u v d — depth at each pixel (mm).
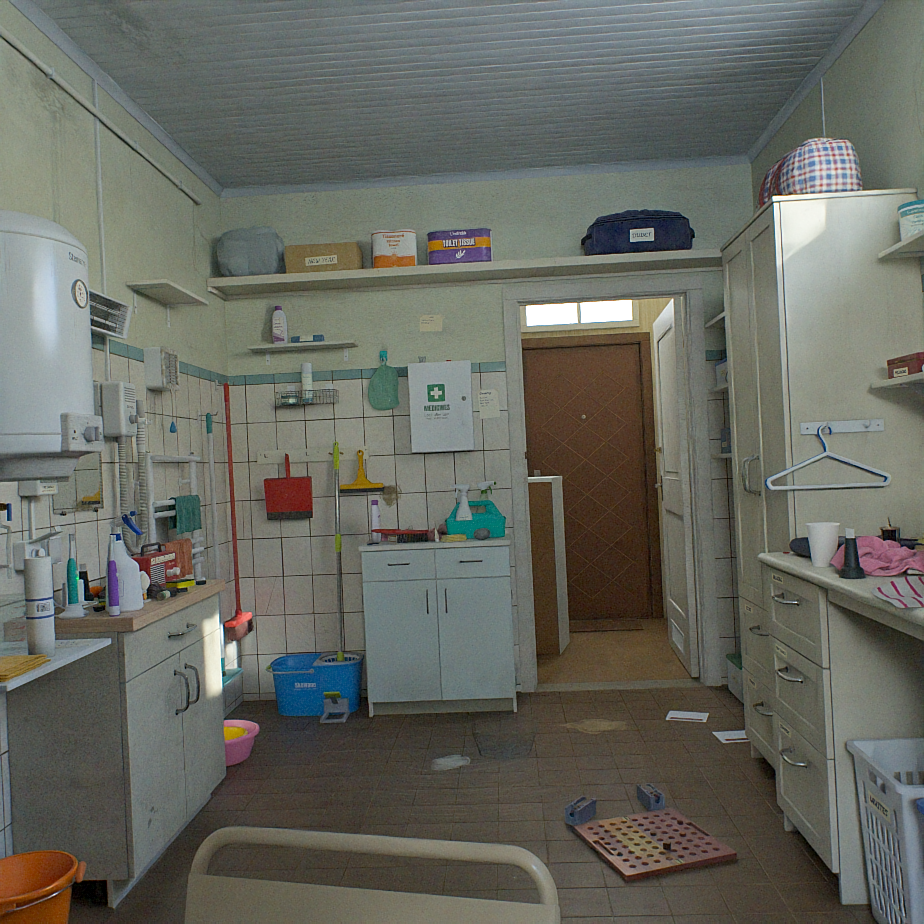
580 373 6407
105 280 3158
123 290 3336
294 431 4549
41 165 2770
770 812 2850
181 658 2832
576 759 3441
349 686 4235
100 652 2421
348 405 4535
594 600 6400
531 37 3076
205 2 2747
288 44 3043
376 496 4527
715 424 4436
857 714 2252
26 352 1956
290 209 4553
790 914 2219
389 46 3092
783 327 2734
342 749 3701
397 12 2864
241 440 4564
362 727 4003
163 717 2665
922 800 1834
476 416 4500
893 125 2855
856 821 2252
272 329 4494
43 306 1989
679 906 2285
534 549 5326
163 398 3680
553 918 893
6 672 1912
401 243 4328
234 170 4273
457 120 3787
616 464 6392
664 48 3206
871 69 2997
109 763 2419
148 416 3514
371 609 4148
